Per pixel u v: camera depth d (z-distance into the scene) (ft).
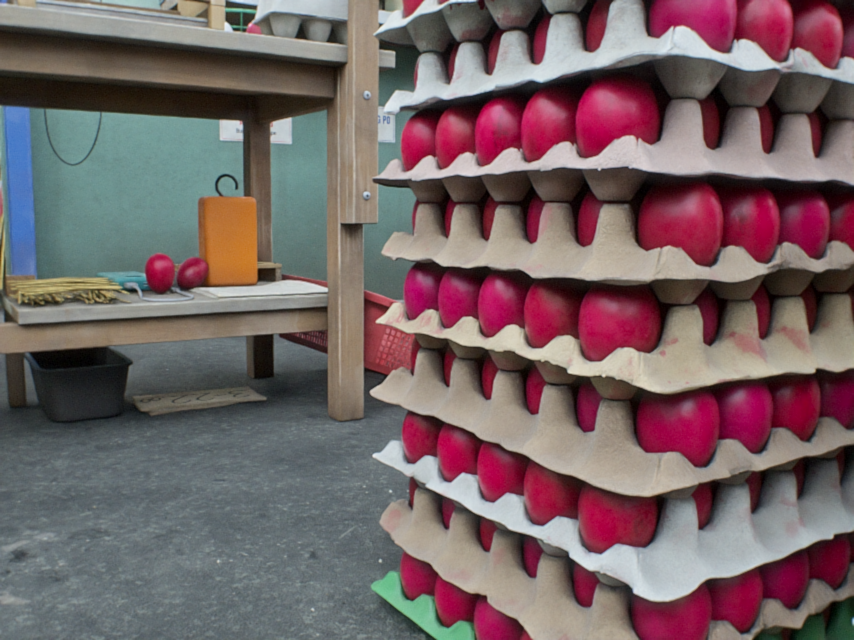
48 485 3.065
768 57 1.404
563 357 1.490
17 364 4.244
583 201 1.546
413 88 9.466
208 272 4.366
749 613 1.536
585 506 1.484
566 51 1.508
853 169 1.612
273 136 8.621
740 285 1.476
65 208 7.624
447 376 1.966
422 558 1.936
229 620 2.073
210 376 5.129
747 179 1.469
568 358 1.480
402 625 2.061
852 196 1.607
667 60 1.367
